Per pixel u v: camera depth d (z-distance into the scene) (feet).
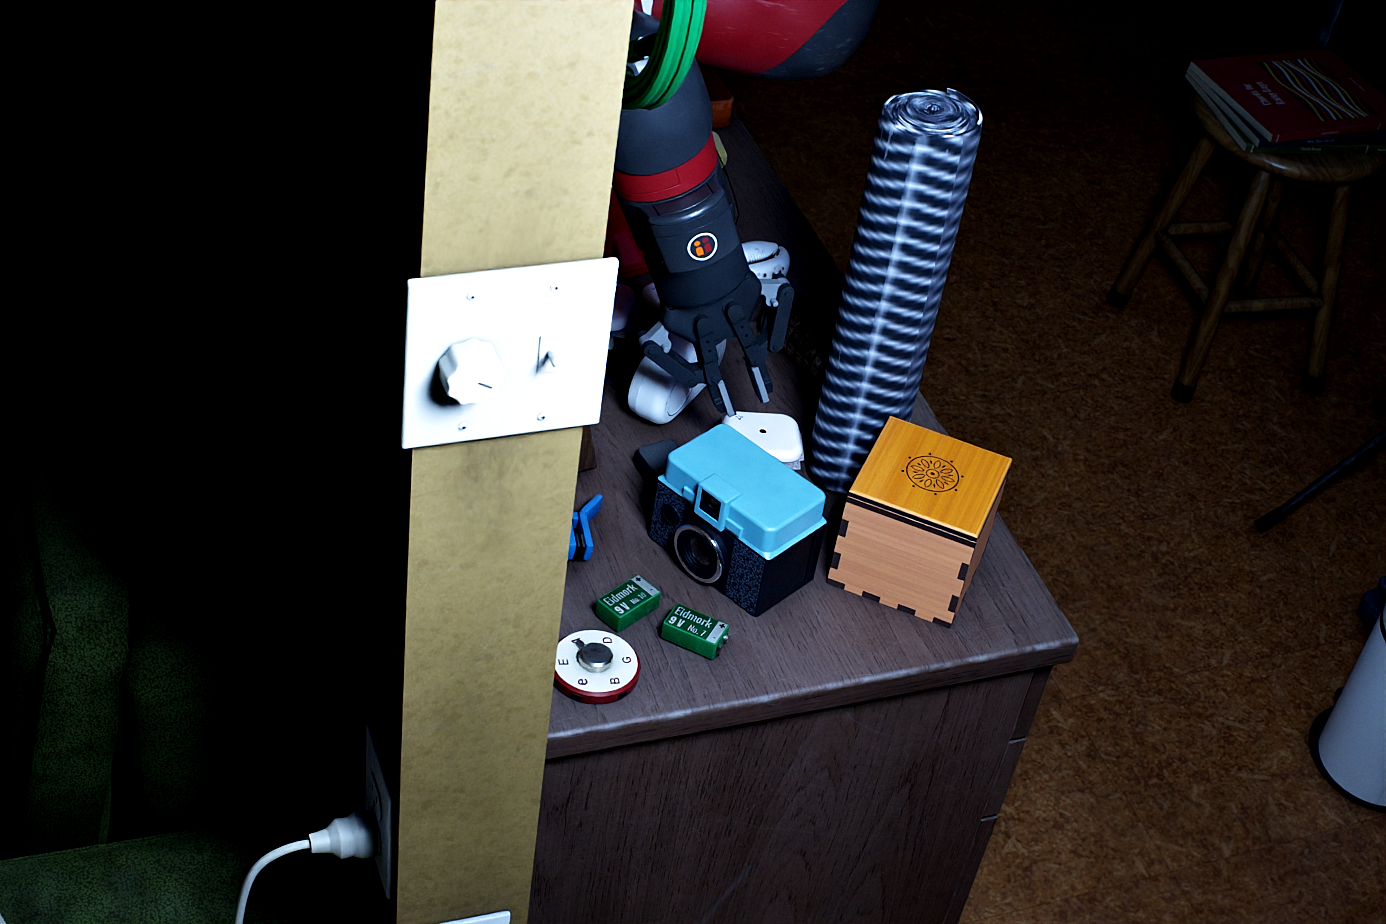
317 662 5.259
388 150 3.519
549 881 5.181
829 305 6.162
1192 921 7.916
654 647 4.986
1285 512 9.738
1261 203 9.901
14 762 5.179
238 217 5.615
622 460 5.501
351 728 4.851
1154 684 8.913
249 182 5.306
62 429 5.373
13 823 5.322
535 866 5.115
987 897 7.900
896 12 13.451
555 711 4.787
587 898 5.292
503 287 3.450
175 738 5.073
